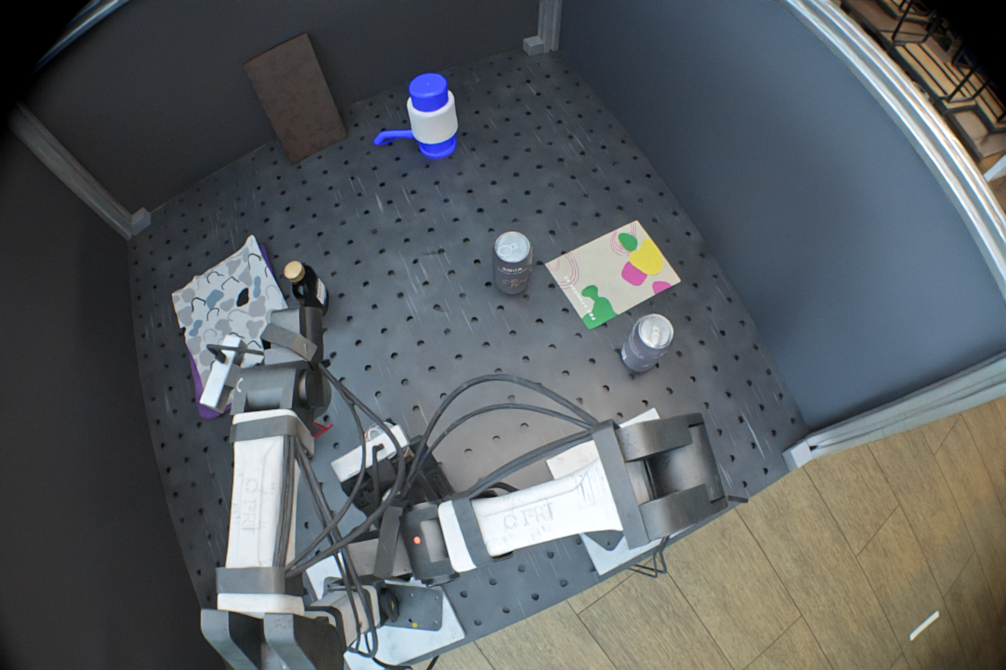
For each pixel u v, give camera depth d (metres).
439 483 0.670
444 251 0.940
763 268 0.808
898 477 1.660
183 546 0.813
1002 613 1.491
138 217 0.939
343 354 0.895
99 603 0.521
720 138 0.740
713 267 0.936
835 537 1.614
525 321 0.908
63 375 0.617
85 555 0.535
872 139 0.450
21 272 0.535
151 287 0.933
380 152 0.997
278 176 0.992
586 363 0.891
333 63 0.893
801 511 1.639
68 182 0.700
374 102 1.035
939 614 1.520
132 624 0.573
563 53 1.065
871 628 1.527
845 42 0.370
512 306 0.914
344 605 0.544
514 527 0.437
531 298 0.918
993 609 1.501
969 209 0.336
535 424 0.867
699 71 0.687
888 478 1.660
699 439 0.436
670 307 0.916
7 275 0.494
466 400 0.876
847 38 0.363
